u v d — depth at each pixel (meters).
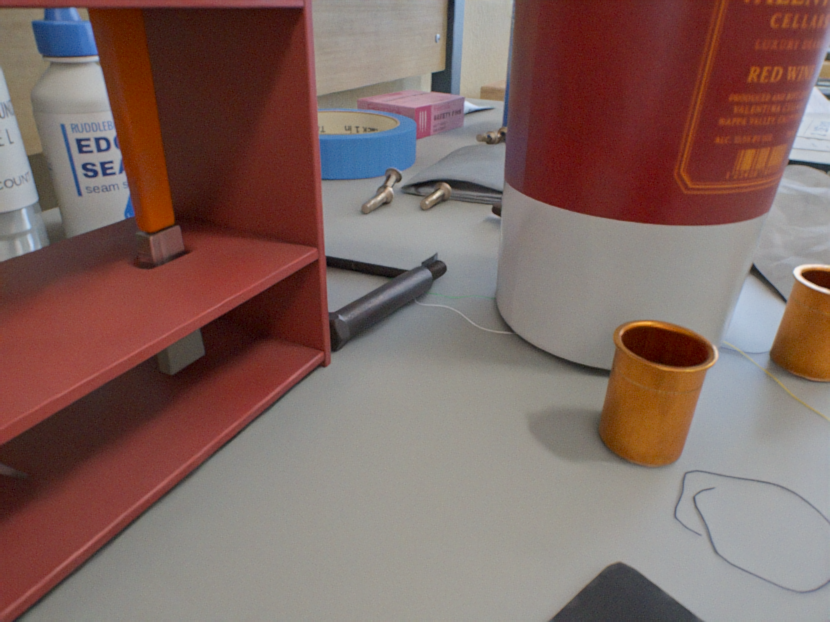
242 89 0.141
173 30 0.143
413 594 0.106
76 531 0.108
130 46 0.121
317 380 0.163
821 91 1.019
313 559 0.111
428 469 0.134
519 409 0.154
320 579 0.108
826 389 0.166
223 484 0.128
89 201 0.221
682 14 0.123
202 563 0.110
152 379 0.151
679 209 0.142
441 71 0.602
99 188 0.220
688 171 0.138
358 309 0.181
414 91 0.499
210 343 0.167
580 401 0.158
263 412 0.150
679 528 0.121
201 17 0.138
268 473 0.131
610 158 0.141
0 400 0.092
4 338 0.108
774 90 0.131
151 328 0.113
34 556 0.103
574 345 0.168
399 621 0.101
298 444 0.140
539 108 0.150
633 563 0.113
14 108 0.241
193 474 0.130
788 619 0.103
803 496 0.129
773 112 0.135
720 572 0.111
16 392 0.094
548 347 0.174
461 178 0.307
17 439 0.130
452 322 0.195
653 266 0.150
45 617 0.100
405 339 0.184
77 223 0.225
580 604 0.103
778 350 0.175
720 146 0.135
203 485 0.127
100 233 0.156
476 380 0.165
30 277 0.131
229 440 0.140
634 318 0.158
